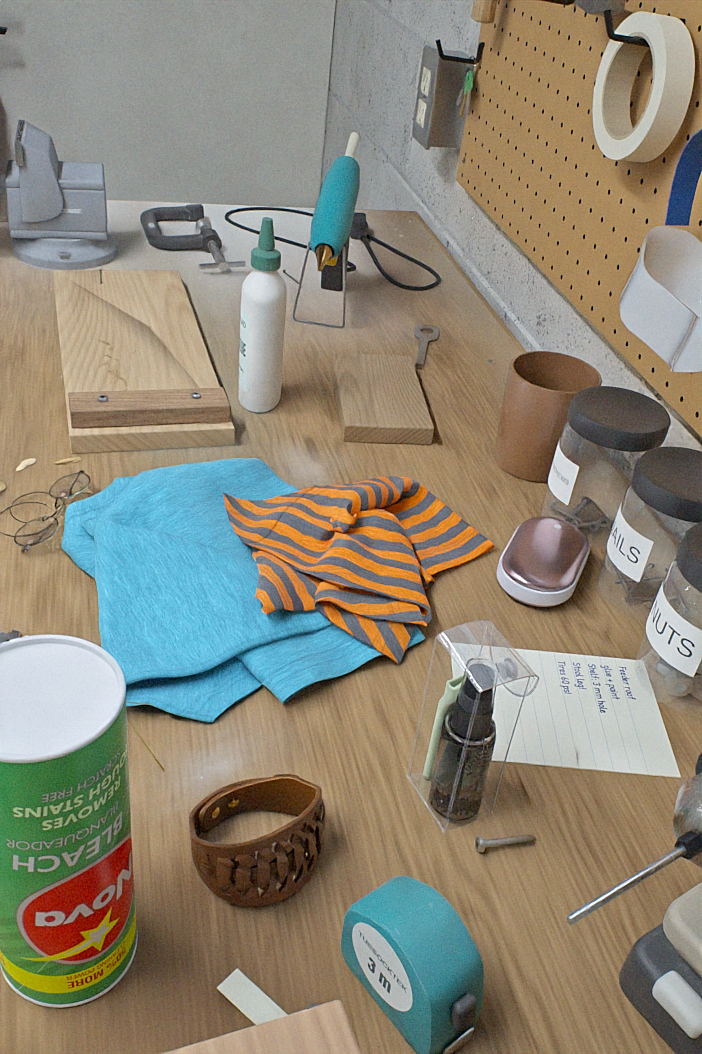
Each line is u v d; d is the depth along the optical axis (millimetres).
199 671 617
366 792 575
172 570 664
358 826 555
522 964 498
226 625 635
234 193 2091
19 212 1109
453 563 756
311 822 509
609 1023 477
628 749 626
